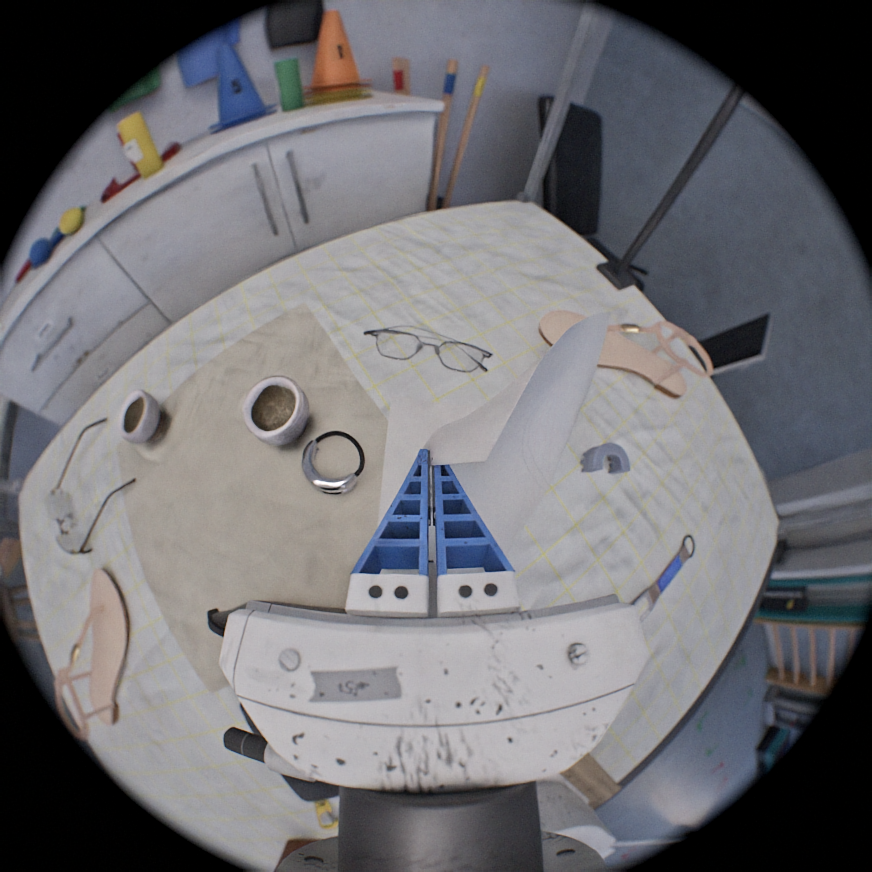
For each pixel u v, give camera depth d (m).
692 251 0.714
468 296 0.316
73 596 0.138
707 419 0.304
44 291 0.135
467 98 0.523
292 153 0.280
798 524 0.217
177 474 0.216
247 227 0.378
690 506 0.257
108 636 0.133
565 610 0.072
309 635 0.056
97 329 0.283
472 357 0.271
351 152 0.352
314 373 0.264
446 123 0.440
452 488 0.119
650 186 0.678
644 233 0.277
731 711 0.630
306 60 0.243
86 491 0.187
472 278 0.329
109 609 0.145
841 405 0.347
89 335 0.274
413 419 0.254
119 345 0.351
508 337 0.301
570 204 0.713
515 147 0.793
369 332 0.252
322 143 0.307
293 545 0.211
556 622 0.060
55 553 0.147
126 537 0.185
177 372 0.252
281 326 0.280
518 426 0.190
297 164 0.322
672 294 0.919
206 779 0.101
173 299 0.385
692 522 0.251
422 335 0.290
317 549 0.214
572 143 0.535
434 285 0.318
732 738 0.536
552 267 0.359
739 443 0.301
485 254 0.350
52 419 0.282
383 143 0.362
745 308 0.631
